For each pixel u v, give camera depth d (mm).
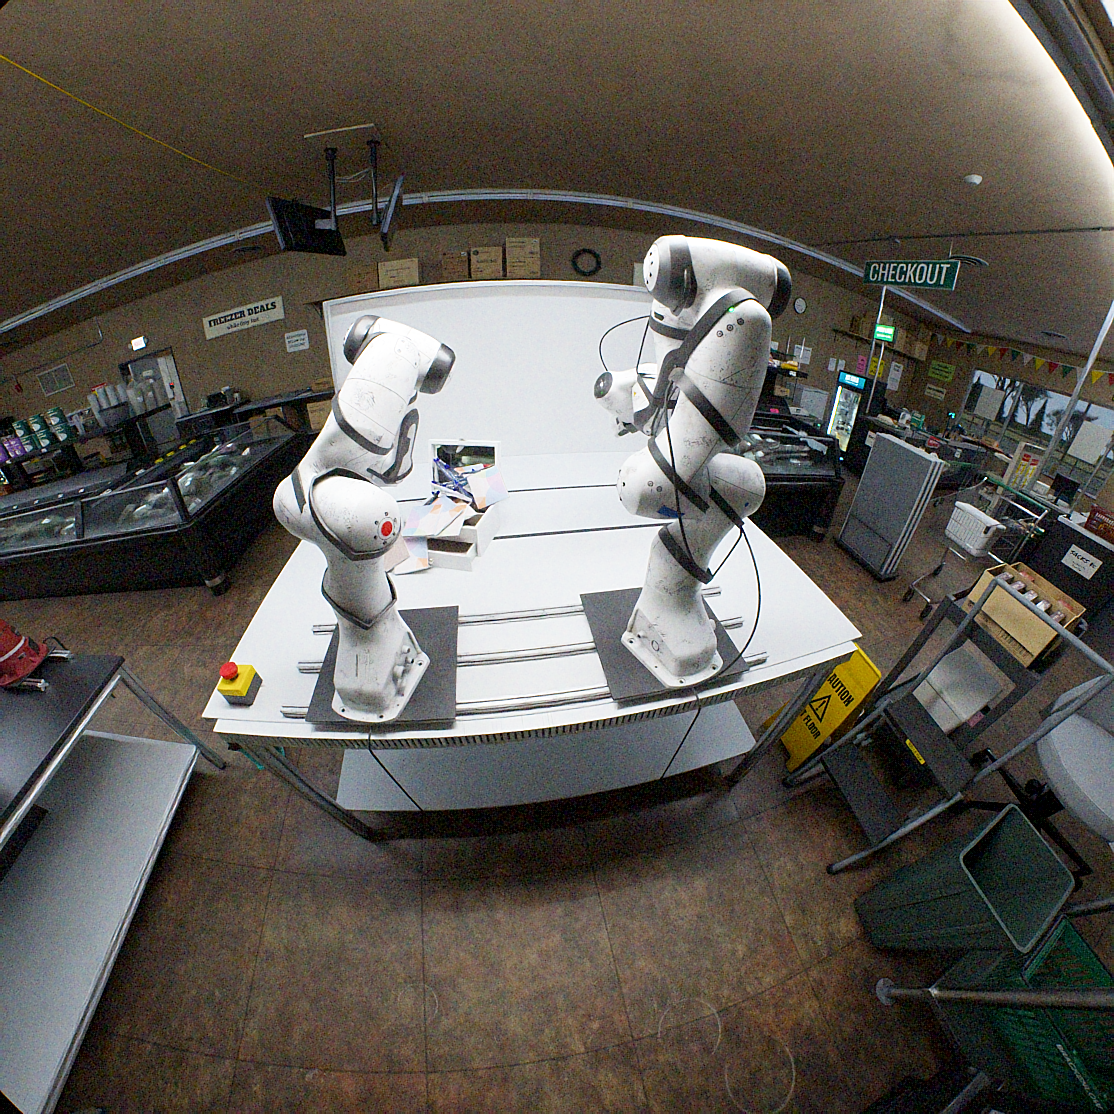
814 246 3567
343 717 557
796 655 729
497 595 896
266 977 559
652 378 759
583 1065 495
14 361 2776
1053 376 3481
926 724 892
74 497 1930
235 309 4019
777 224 3212
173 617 1838
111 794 714
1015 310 2721
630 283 5182
